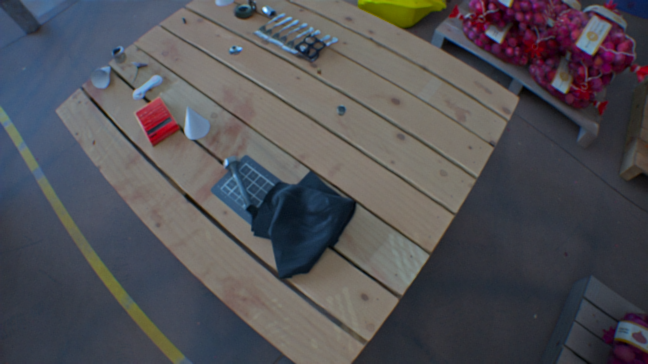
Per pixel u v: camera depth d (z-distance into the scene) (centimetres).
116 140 94.1
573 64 159.1
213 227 82.5
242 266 78.2
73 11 247.3
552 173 173.2
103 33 227.8
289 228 80.2
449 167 90.9
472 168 90.9
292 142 93.9
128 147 93.0
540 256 151.0
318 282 76.8
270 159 91.4
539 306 139.1
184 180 88.2
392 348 133.6
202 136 94.4
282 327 72.0
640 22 255.8
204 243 80.5
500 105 101.8
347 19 118.7
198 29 116.7
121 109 99.5
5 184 165.4
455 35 202.4
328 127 96.6
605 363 112.5
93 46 221.0
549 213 161.8
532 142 182.8
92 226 155.6
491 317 138.2
